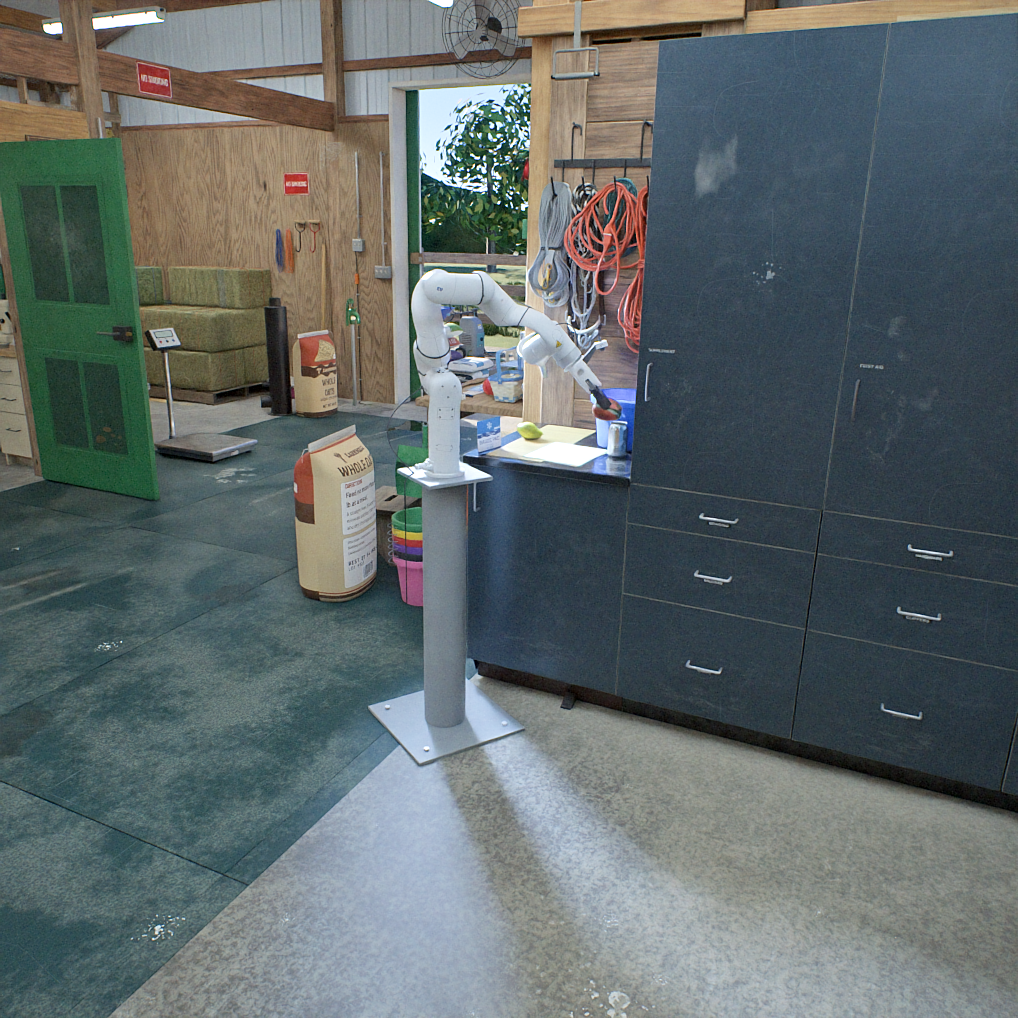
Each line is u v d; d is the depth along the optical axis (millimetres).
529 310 2499
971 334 2167
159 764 2665
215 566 4228
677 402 2542
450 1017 1826
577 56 2983
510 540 2927
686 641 2735
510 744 2803
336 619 3677
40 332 5228
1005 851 2353
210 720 2908
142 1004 1843
